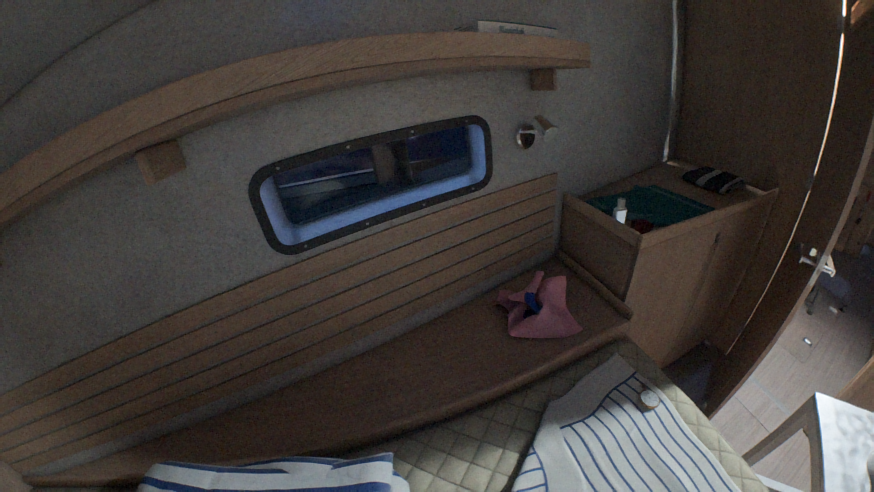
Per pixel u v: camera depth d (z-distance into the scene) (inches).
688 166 46.03
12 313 9.84
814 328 41.53
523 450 18.79
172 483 11.22
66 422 14.12
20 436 10.72
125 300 15.80
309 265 22.93
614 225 27.84
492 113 25.72
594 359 24.56
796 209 28.22
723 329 46.65
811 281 17.96
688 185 37.74
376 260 25.99
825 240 16.43
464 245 30.50
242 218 18.94
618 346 25.18
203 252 18.23
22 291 10.22
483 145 27.03
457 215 28.41
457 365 27.11
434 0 18.48
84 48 8.42
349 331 27.72
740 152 36.07
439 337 30.55
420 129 22.87
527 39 17.72
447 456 19.36
